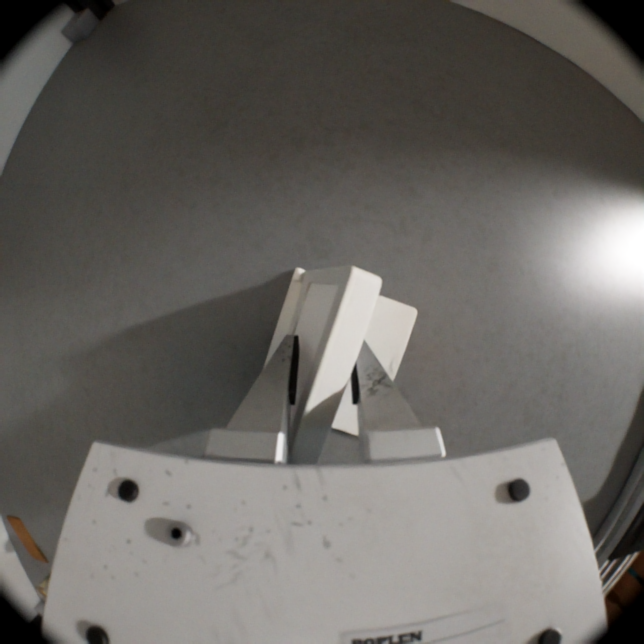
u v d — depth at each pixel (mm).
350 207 172
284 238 175
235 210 175
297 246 175
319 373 102
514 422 174
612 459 170
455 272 170
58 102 178
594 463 171
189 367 183
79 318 187
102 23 168
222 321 180
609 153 152
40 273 188
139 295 183
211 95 171
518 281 168
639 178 150
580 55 128
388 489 57
